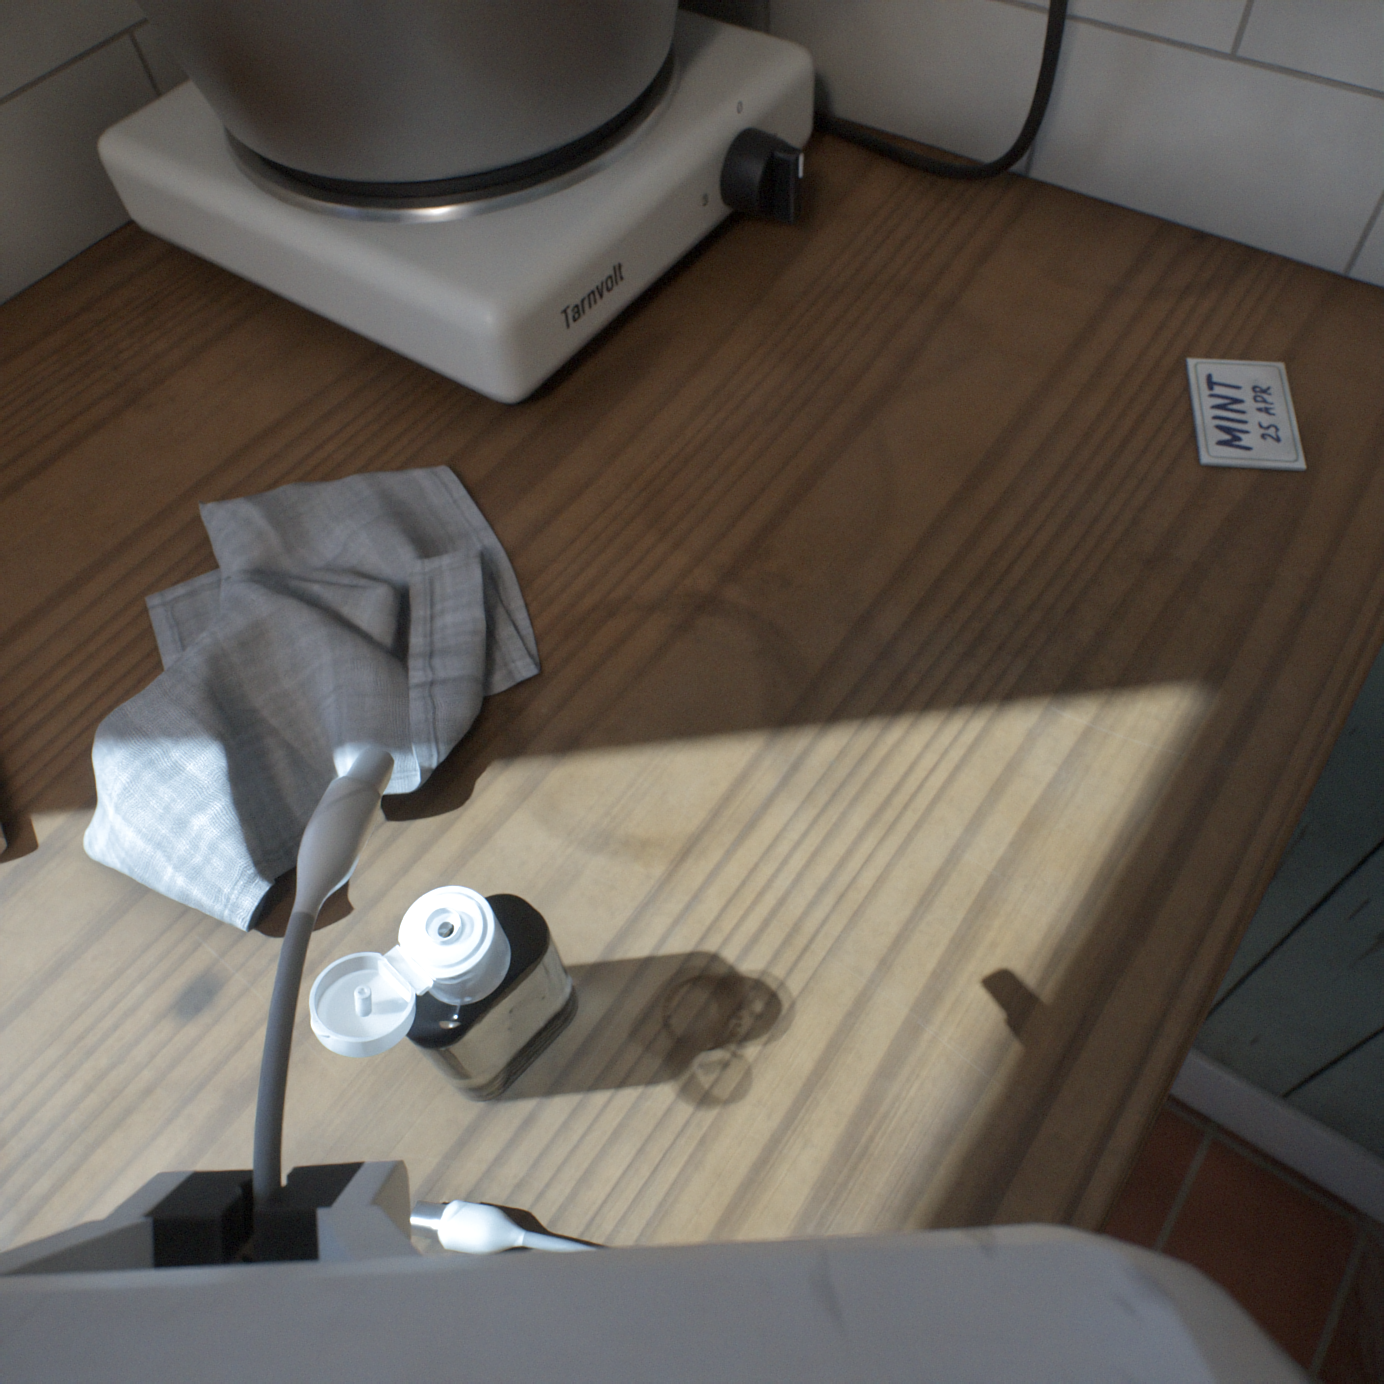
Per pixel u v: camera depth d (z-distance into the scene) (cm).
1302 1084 100.1
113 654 41.3
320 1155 30.9
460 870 35.5
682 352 48.7
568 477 44.9
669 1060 31.8
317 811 17.6
